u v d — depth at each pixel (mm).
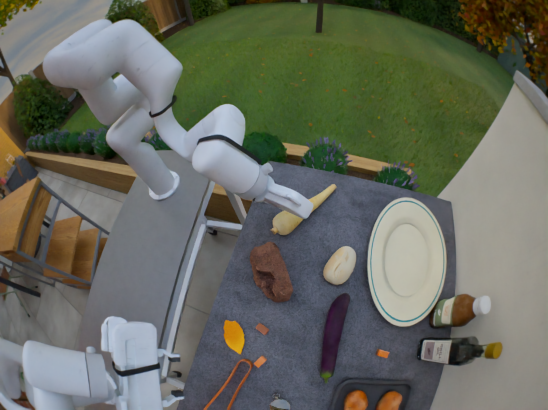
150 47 244
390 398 313
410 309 424
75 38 191
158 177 642
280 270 480
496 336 212
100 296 550
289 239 578
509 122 266
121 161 1662
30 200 762
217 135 321
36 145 2221
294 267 540
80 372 153
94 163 1664
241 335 458
